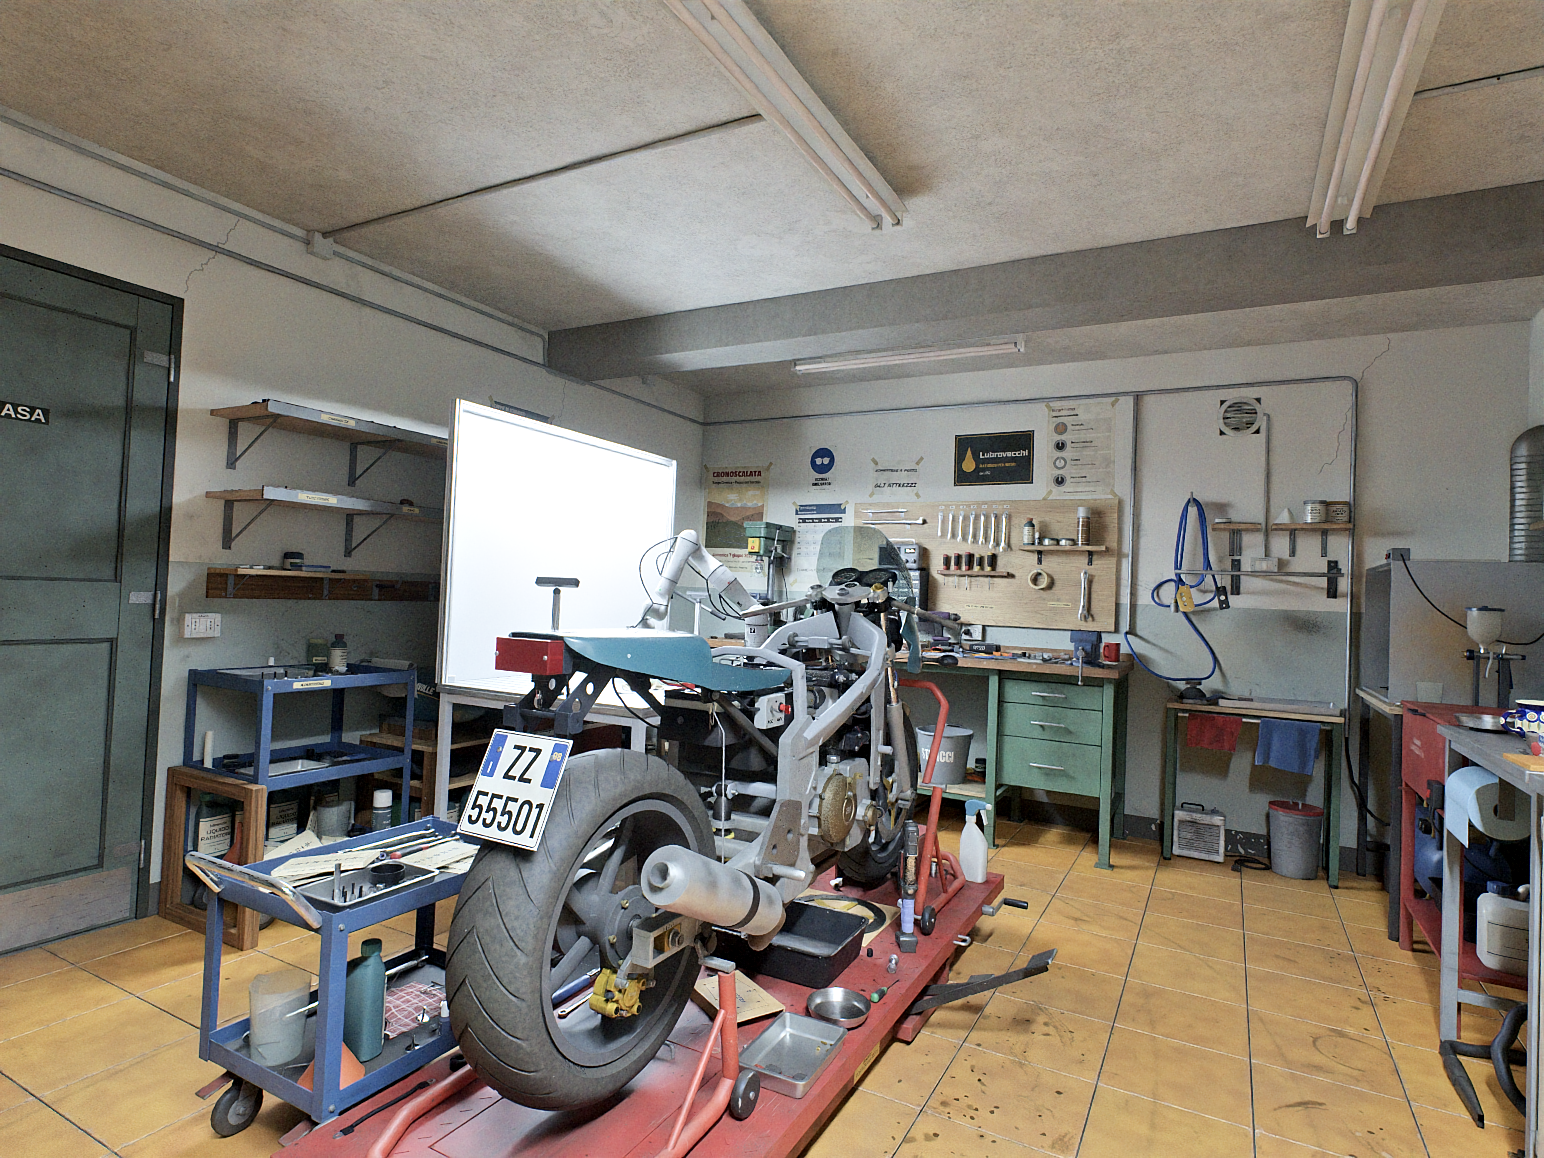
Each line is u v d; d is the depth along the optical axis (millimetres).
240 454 2972
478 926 1313
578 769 1493
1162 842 4216
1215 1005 2488
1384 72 1960
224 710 3008
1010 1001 2460
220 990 2333
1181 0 1821
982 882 2897
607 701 2779
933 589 4835
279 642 3177
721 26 1896
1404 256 2642
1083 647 3725
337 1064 1566
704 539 5634
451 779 3413
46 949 2541
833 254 3245
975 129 2349
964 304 3316
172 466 2842
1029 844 4084
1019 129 2340
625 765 1538
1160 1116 1930
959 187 2681
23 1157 1644
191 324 2883
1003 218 2883
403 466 3633
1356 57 1906
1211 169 2509
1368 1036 2340
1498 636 3074
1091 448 4479
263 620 3122
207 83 2280
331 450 3341
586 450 3796
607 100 2282
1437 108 2166
